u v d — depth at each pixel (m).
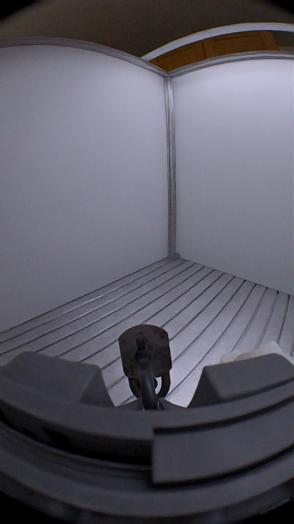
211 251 0.795
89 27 0.382
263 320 0.471
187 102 0.594
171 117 0.661
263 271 0.637
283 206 0.507
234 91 0.437
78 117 0.422
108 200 0.614
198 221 0.796
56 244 0.516
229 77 0.411
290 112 0.337
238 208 0.640
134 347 0.186
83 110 0.421
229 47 0.390
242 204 0.622
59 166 0.446
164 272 0.804
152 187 0.749
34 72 0.232
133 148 0.617
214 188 0.685
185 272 0.794
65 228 0.525
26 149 0.352
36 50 0.171
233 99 0.459
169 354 0.186
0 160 0.307
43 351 0.379
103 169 0.559
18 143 0.326
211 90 0.495
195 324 0.494
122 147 0.581
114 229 0.669
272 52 0.200
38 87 0.277
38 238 0.466
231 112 0.495
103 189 0.585
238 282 0.691
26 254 0.447
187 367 0.358
